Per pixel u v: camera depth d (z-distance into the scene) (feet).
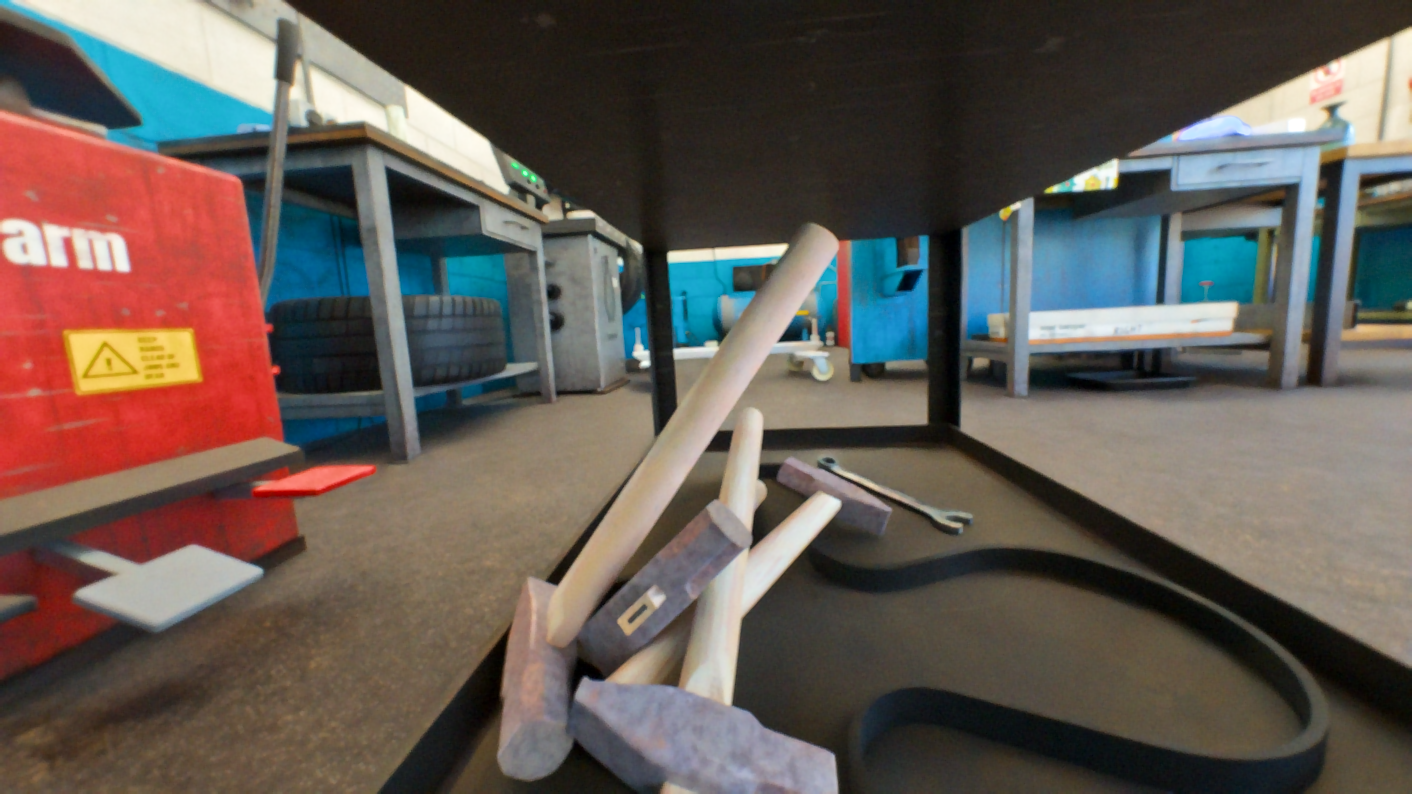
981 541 1.323
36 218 1.501
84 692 1.480
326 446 4.775
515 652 0.792
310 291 5.133
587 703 0.575
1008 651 0.894
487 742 0.754
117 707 1.410
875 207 1.556
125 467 1.689
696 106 0.769
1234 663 0.837
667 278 2.357
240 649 1.652
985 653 0.892
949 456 2.113
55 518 1.396
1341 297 5.154
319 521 2.799
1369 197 8.526
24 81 1.801
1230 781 0.604
